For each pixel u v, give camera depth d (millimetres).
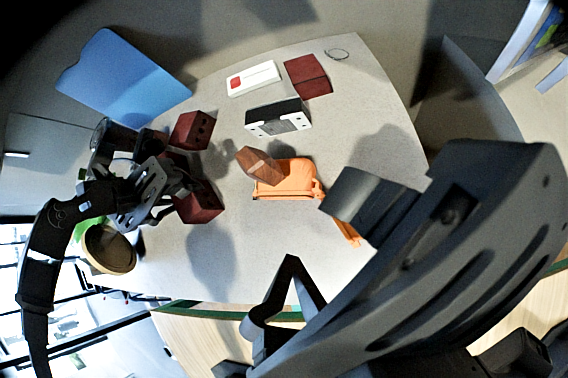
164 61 236
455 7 117
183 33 175
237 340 318
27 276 57
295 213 289
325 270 282
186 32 175
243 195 309
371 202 56
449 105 408
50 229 85
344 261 275
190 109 339
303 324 284
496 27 134
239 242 314
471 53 211
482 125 315
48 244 82
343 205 61
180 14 120
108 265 289
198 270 340
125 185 183
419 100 558
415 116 689
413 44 276
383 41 277
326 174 276
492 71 105
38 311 54
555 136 190
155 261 374
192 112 274
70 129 286
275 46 281
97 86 193
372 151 260
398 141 251
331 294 282
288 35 250
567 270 175
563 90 153
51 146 291
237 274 318
